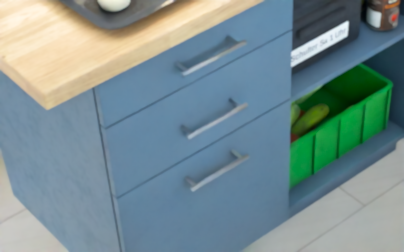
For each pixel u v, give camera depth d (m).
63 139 2.009
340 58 2.306
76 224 2.228
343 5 2.243
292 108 2.587
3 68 1.705
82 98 1.810
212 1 1.789
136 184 1.951
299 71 2.274
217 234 2.255
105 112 1.774
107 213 2.018
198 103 1.940
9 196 2.680
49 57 1.679
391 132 2.645
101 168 1.914
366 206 2.598
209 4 1.782
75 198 2.139
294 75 2.264
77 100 1.836
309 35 2.219
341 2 2.231
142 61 1.720
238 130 2.082
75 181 2.082
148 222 2.049
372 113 2.560
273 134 2.180
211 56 1.887
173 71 1.837
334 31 2.275
